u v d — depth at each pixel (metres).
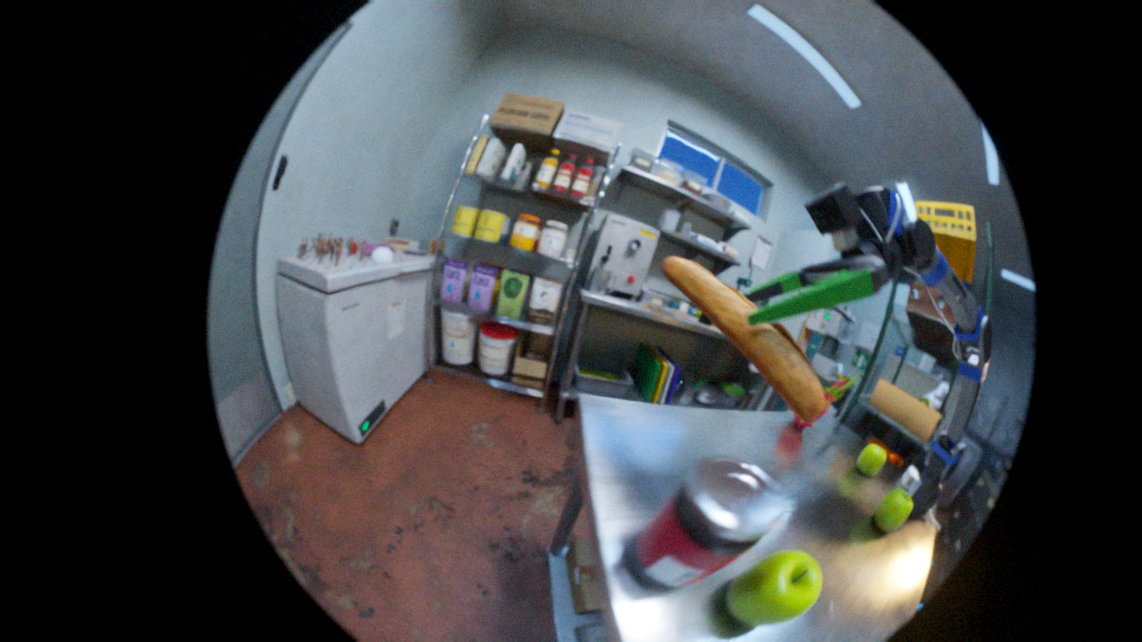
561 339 1.885
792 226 2.026
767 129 1.623
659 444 0.307
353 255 0.646
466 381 1.484
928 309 0.316
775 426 0.441
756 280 2.114
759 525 0.082
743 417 0.453
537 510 0.795
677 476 0.249
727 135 1.600
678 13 0.602
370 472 0.490
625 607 0.084
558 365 1.947
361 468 0.469
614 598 0.092
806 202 1.976
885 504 0.128
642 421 0.353
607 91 1.300
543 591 0.428
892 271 0.153
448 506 0.608
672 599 0.093
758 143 1.667
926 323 0.352
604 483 0.214
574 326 1.778
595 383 1.488
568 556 0.460
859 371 2.476
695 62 1.174
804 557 0.081
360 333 0.595
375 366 0.723
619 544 0.145
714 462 0.136
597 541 0.148
